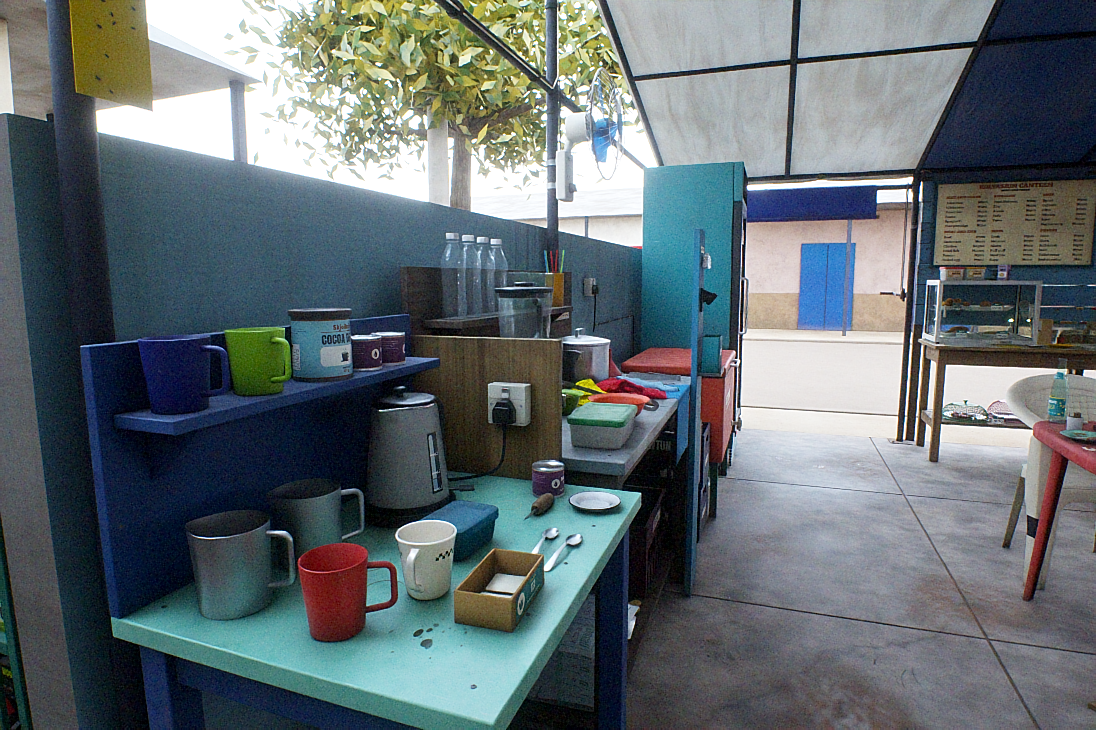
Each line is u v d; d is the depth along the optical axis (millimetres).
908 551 2791
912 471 3960
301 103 7672
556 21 2390
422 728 638
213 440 921
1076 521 3094
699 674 1933
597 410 1521
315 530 926
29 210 774
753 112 3880
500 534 1068
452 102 6264
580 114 2375
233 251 1083
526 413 1321
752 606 2338
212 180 1035
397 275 1564
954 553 2760
